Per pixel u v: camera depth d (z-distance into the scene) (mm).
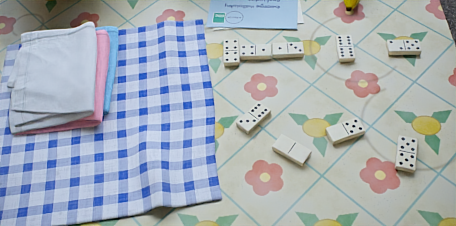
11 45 871
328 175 680
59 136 750
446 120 718
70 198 687
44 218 672
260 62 809
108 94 773
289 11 867
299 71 791
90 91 741
